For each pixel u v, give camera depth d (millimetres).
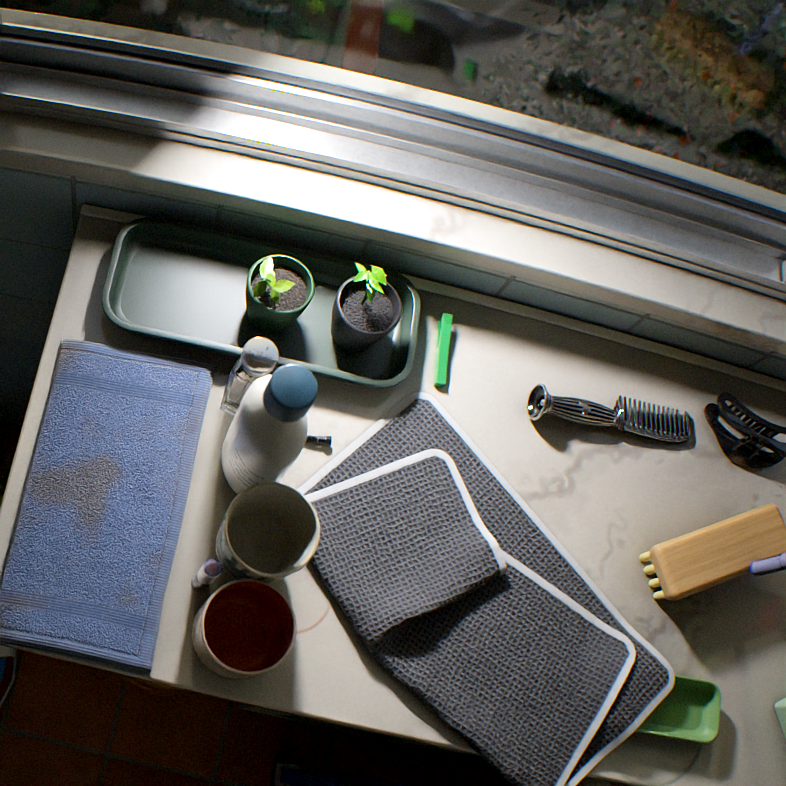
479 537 791
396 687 779
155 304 870
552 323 847
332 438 835
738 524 752
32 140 823
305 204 794
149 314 868
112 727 1619
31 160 828
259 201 800
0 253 1059
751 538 748
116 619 796
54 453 836
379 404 840
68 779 1601
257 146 794
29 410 856
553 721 757
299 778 1354
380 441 828
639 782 744
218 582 809
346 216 789
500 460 821
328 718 777
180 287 873
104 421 840
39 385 861
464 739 758
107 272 853
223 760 1594
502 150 756
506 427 828
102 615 798
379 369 844
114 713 1624
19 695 1640
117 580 805
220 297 869
